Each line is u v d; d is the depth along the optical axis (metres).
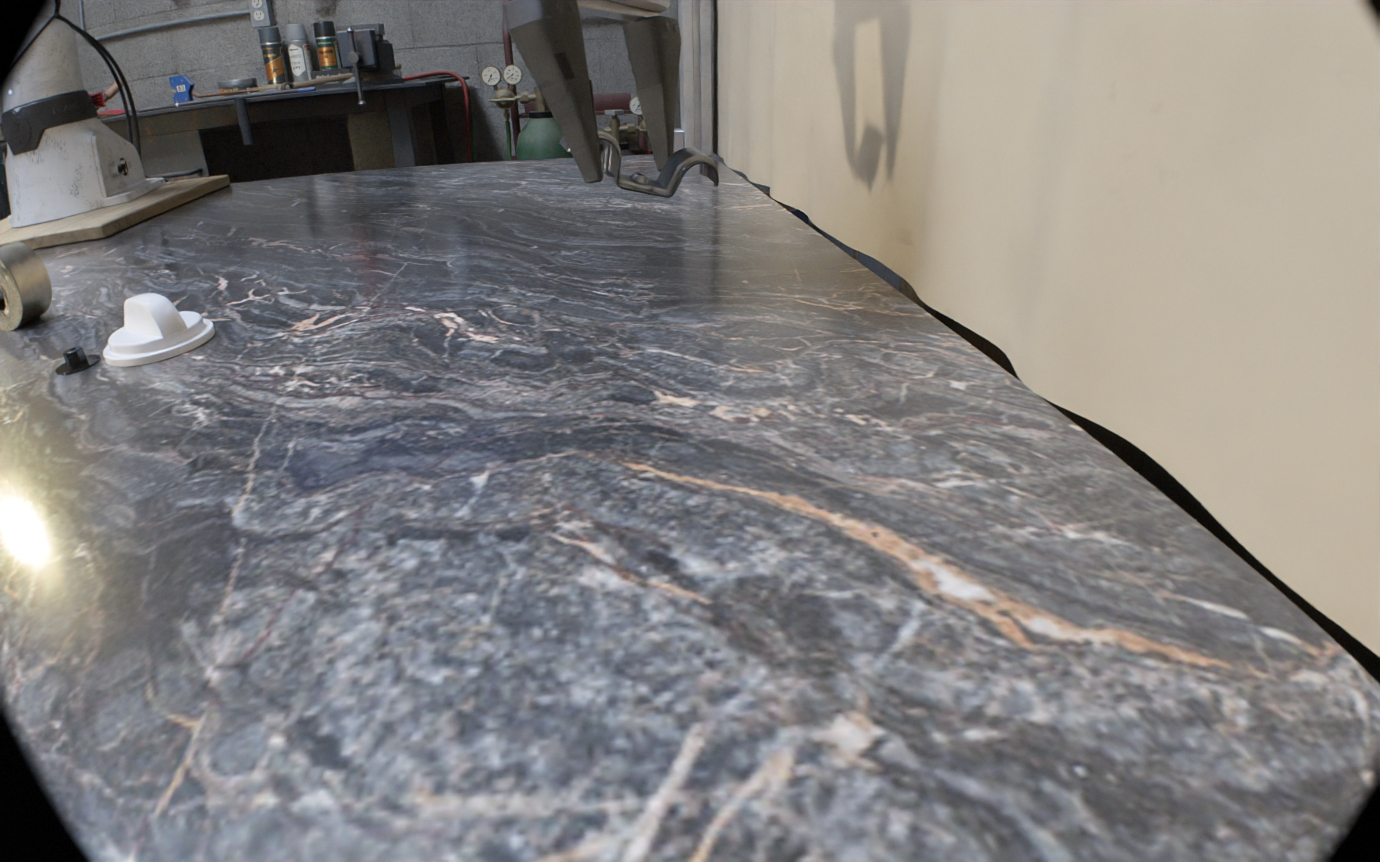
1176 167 0.206
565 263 0.465
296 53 1.942
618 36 2.189
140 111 1.450
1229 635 0.157
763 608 0.173
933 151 0.360
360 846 0.116
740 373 0.301
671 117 0.406
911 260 0.410
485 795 0.127
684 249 0.495
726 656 0.159
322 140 2.165
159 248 0.557
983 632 0.164
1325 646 0.150
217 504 0.213
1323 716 0.132
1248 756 0.126
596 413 0.268
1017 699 0.145
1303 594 0.167
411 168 0.922
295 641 0.161
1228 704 0.139
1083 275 0.247
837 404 0.273
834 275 0.433
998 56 0.295
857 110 0.458
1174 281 0.215
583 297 0.399
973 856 0.114
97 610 0.166
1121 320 0.238
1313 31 0.148
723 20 0.824
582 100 0.326
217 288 0.436
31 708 0.133
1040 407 0.269
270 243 0.547
